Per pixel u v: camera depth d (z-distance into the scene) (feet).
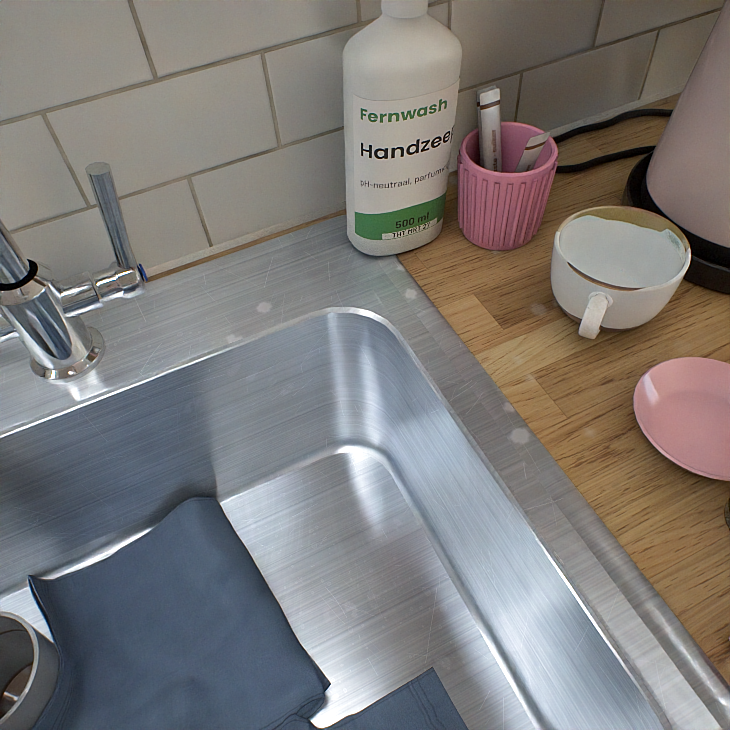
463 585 1.660
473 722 1.473
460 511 1.499
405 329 1.507
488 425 1.323
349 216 1.635
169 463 1.693
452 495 1.514
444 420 1.399
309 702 1.471
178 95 1.407
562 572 1.126
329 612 1.653
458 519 1.531
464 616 1.625
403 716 1.478
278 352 1.595
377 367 1.671
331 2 1.410
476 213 1.599
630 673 1.018
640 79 1.999
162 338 1.541
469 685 1.523
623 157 1.881
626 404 1.342
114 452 1.578
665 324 1.475
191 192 1.590
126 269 1.402
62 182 1.431
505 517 1.266
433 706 1.487
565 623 1.172
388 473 1.900
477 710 1.488
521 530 1.216
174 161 1.513
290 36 1.423
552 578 1.160
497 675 1.533
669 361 1.323
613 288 1.291
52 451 1.489
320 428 1.879
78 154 1.403
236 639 1.571
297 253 1.706
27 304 1.302
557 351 1.445
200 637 1.611
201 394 1.576
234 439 1.743
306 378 1.705
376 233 1.602
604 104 2.007
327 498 1.861
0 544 1.619
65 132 1.358
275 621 1.585
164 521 1.787
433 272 1.636
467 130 1.838
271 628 1.569
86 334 1.478
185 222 1.644
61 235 1.520
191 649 1.598
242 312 1.579
